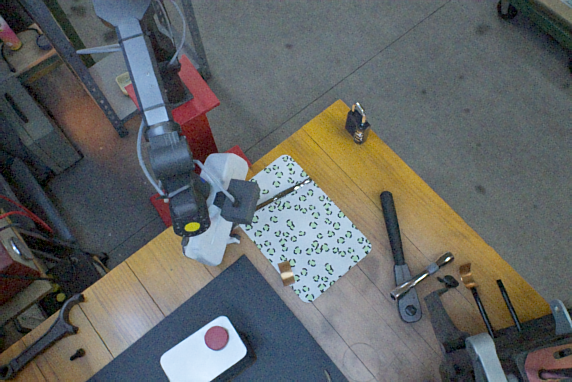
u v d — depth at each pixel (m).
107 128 2.038
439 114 2.048
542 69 2.126
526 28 2.207
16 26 2.128
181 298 0.902
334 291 0.905
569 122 2.028
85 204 1.914
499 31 2.203
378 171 0.993
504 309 0.890
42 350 0.862
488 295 0.899
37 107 1.766
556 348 0.530
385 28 2.215
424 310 0.890
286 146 1.016
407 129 2.023
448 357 0.725
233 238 0.908
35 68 1.948
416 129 2.023
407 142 2.001
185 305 0.894
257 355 0.861
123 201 1.917
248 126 2.035
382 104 2.068
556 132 2.011
